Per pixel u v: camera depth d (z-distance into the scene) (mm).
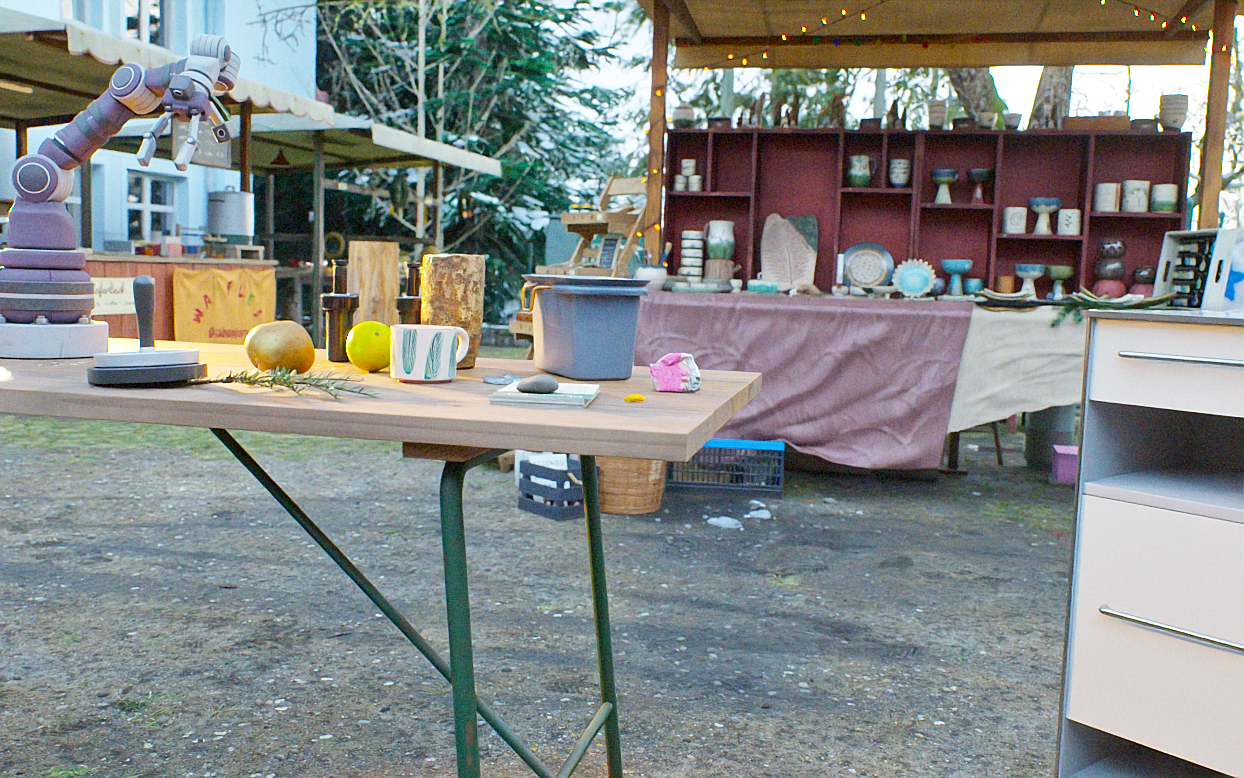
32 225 1563
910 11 5169
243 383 1235
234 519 3858
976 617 3022
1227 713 1586
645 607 3009
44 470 4608
